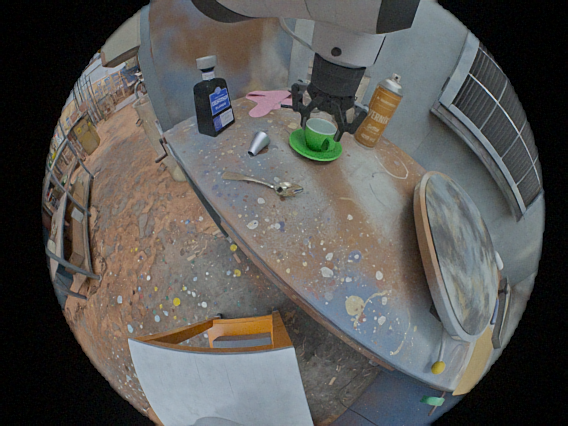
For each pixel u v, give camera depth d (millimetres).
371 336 157
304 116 266
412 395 271
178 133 312
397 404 279
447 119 228
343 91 170
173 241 945
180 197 1133
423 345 142
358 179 300
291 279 190
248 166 276
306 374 638
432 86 224
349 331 160
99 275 598
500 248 226
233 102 419
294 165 292
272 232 219
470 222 197
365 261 214
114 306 546
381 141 410
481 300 111
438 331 153
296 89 215
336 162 316
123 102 2554
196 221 1055
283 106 421
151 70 165
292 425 113
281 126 361
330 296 183
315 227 232
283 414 131
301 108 256
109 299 552
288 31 104
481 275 136
